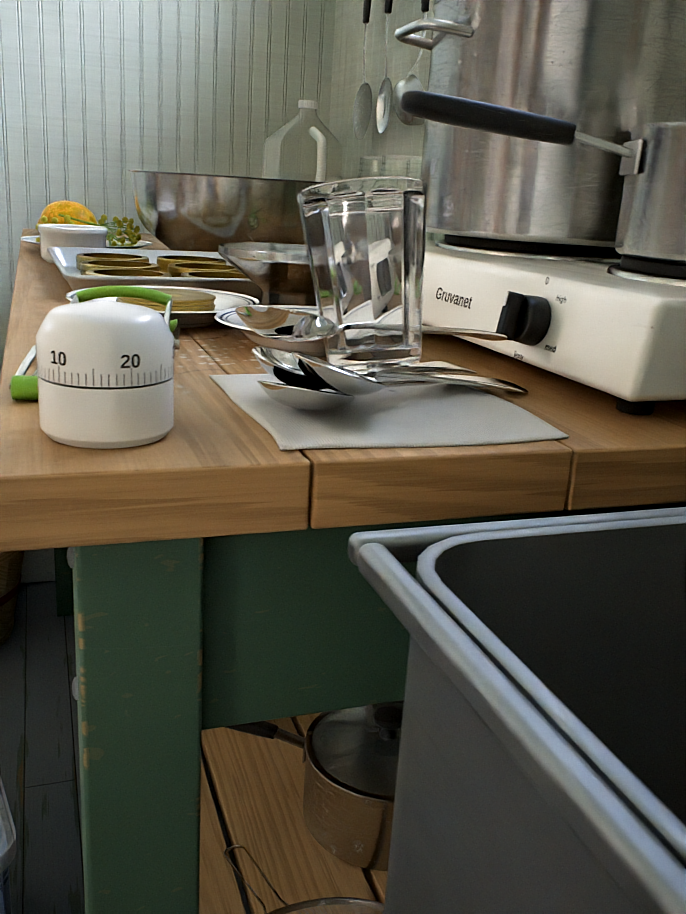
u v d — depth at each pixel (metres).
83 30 1.807
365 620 0.479
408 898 0.298
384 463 0.398
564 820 0.185
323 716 1.099
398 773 0.306
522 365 0.642
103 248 1.115
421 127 1.555
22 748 1.511
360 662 0.487
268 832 1.041
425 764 0.280
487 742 0.239
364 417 0.462
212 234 1.168
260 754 1.182
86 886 0.463
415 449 0.413
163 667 0.425
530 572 0.323
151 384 0.388
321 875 0.981
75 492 0.354
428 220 0.766
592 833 0.175
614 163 0.677
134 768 0.437
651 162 0.555
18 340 0.616
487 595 0.320
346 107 1.917
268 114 1.980
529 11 0.656
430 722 0.274
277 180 1.143
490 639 0.240
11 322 0.686
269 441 0.412
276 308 0.421
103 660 0.413
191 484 0.370
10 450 0.375
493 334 0.524
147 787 0.443
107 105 1.865
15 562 1.793
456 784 0.258
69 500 0.355
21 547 0.354
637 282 0.550
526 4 0.656
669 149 0.540
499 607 0.323
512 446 0.428
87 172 1.892
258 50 1.931
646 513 0.346
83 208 1.415
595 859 0.175
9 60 1.779
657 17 0.650
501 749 0.231
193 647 0.427
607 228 0.693
